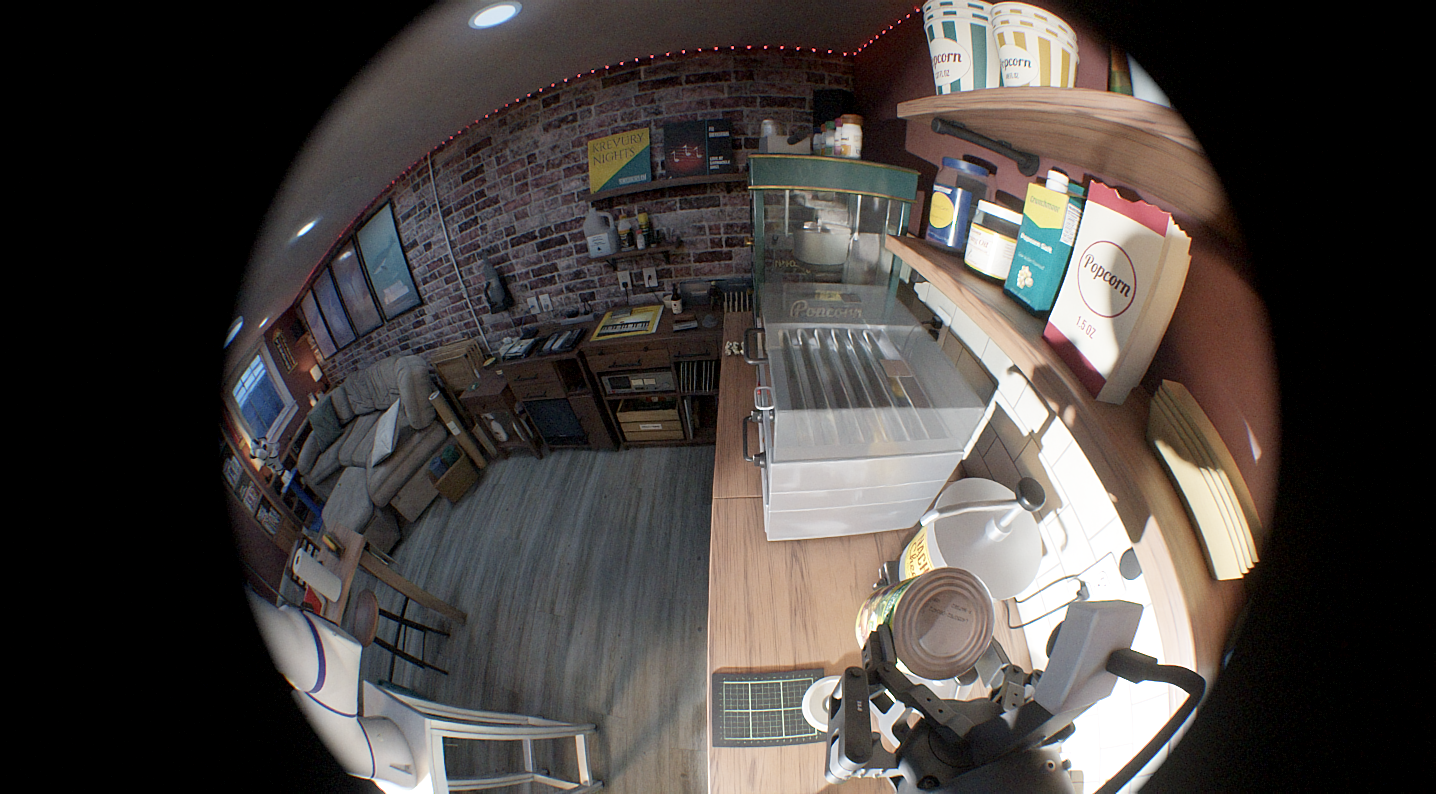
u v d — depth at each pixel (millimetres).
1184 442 97
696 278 1663
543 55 452
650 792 682
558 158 1080
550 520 1616
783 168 532
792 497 488
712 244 1526
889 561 509
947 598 163
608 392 1672
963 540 359
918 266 469
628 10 342
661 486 1795
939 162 591
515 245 1376
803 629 484
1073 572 324
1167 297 100
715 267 1619
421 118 380
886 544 588
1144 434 158
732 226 1459
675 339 1426
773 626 491
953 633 150
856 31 524
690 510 1685
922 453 433
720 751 333
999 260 357
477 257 1369
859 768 74
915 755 73
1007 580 310
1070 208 197
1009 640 403
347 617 764
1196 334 105
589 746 802
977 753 61
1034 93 108
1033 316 313
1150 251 91
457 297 1516
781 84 920
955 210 417
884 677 122
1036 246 270
